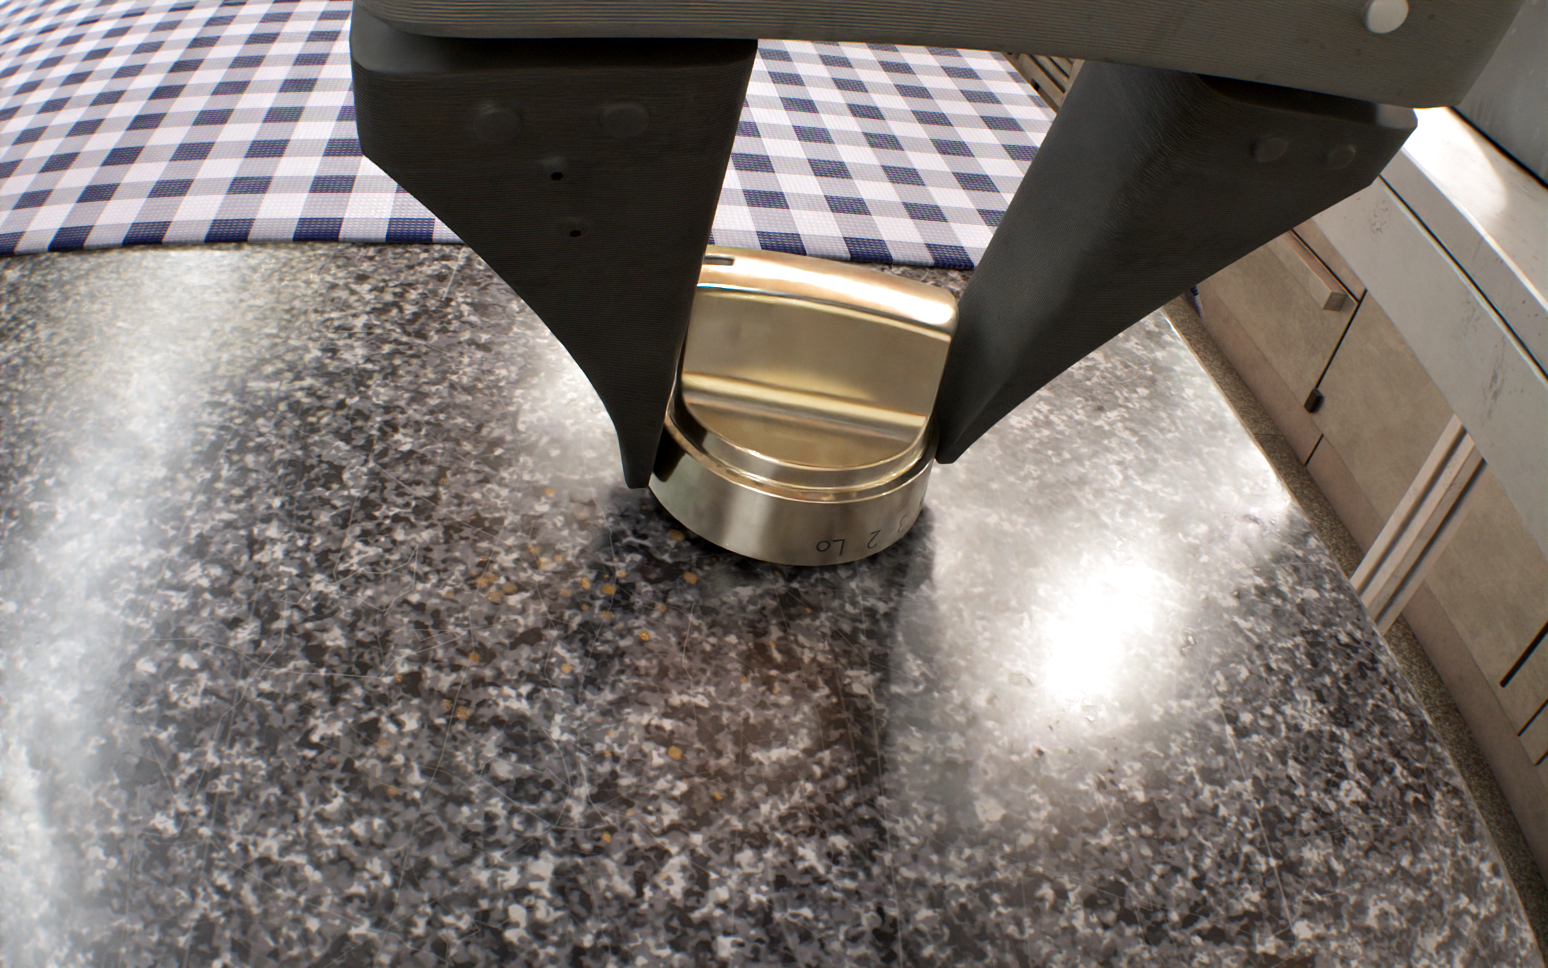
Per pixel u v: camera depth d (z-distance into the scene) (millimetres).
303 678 141
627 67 92
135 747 126
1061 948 131
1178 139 117
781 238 246
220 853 119
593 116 96
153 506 157
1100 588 182
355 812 128
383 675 144
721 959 123
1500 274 289
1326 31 94
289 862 121
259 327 193
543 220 108
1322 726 167
